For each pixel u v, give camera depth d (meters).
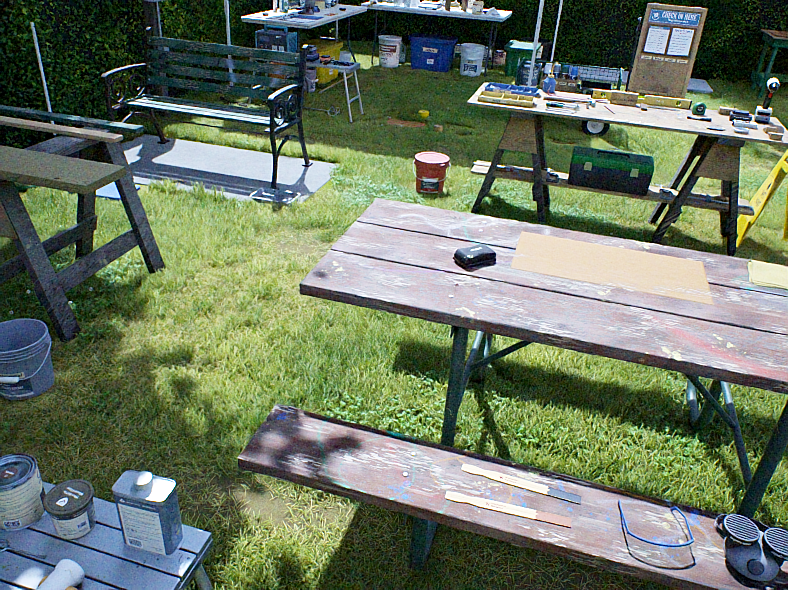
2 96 4.530
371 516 2.109
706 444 2.430
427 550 1.963
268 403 2.518
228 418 2.440
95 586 1.293
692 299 1.922
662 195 4.094
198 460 2.274
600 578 1.932
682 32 6.627
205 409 2.503
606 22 8.852
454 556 1.974
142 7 5.743
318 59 6.149
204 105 4.718
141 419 2.399
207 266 3.505
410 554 1.824
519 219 4.216
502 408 2.548
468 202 4.441
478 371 2.638
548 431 2.489
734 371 1.616
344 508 2.131
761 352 1.719
